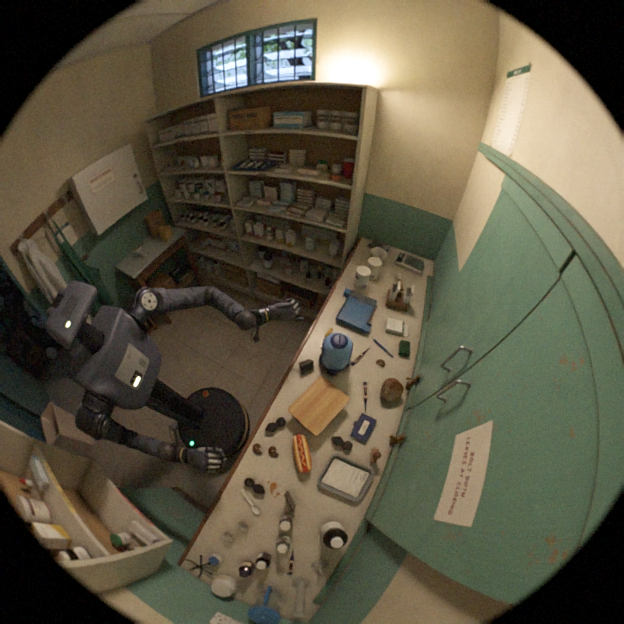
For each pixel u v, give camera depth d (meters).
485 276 0.532
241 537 0.528
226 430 1.344
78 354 0.442
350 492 0.658
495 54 0.283
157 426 1.508
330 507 0.627
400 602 0.155
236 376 1.858
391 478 0.615
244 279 2.215
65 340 0.304
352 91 0.833
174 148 1.482
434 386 0.664
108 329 0.505
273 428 0.797
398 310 1.189
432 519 0.285
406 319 1.153
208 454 0.576
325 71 0.775
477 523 0.175
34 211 0.617
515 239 0.385
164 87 0.982
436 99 0.691
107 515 0.349
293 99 0.971
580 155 0.126
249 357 1.975
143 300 0.636
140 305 0.625
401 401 0.888
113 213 1.225
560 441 0.125
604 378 0.087
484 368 0.404
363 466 0.710
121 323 0.548
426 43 0.436
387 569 0.296
